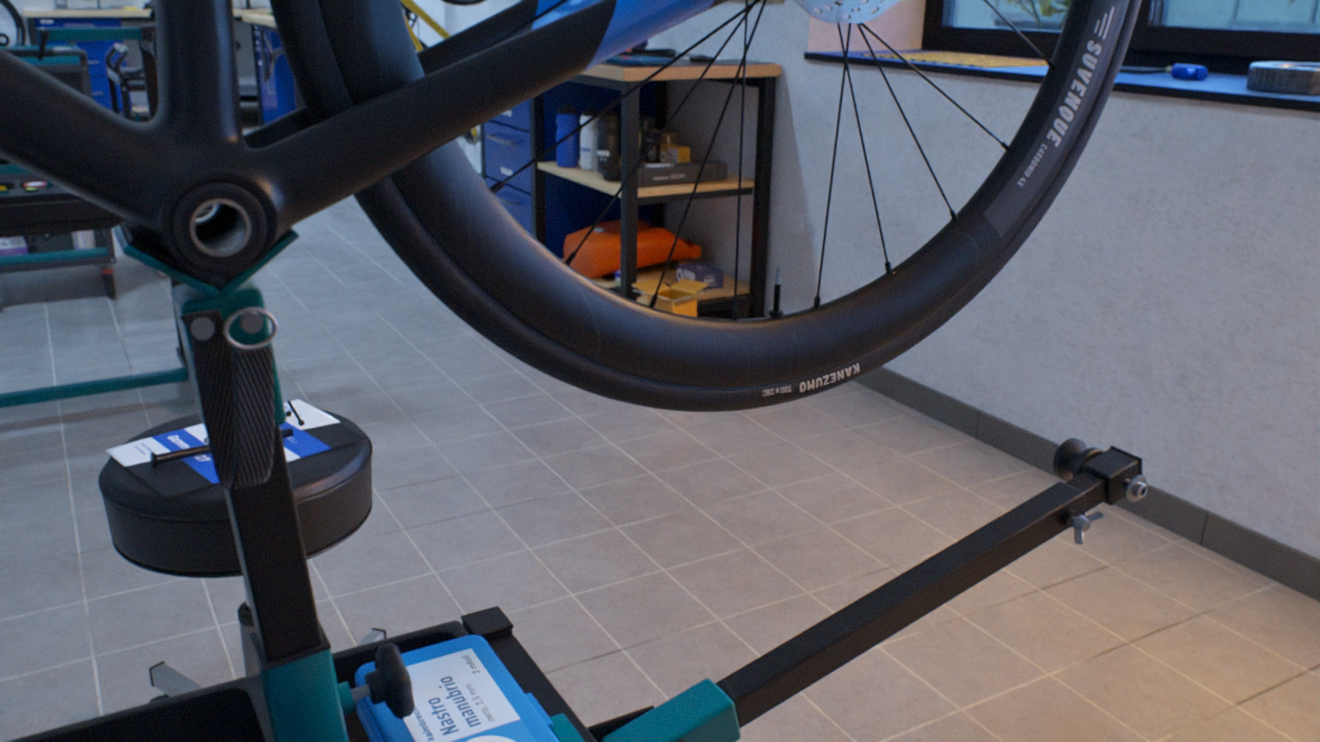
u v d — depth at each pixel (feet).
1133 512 8.193
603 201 13.191
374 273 14.638
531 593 7.018
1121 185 7.912
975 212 2.761
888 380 10.414
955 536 7.820
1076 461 3.436
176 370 10.224
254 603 2.084
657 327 2.378
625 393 2.376
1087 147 8.119
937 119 9.409
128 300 13.269
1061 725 5.827
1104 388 8.299
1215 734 5.773
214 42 1.754
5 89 1.612
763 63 11.097
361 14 1.875
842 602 6.963
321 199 1.860
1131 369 8.064
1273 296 7.047
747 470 8.839
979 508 8.246
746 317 12.396
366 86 1.913
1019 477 8.779
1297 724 5.861
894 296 2.691
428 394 10.375
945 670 6.283
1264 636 6.657
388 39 1.917
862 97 10.204
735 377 2.506
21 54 11.931
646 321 2.362
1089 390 8.423
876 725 5.807
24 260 12.880
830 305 2.631
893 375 10.341
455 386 10.589
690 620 6.743
